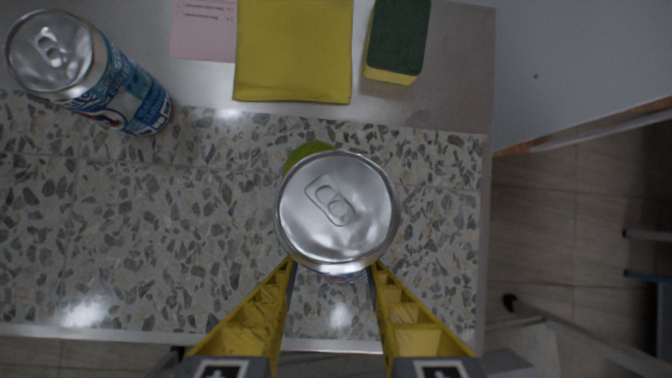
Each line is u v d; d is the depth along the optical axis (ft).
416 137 1.065
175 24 1.023
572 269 3.687
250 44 1.016
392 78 1.038
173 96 1.010
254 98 1.022
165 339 0.962
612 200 3.790
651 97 1.255
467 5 1.125
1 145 0.943
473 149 1.081
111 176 0.967
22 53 0.625
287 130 1.027
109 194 0.964
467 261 1.054
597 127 3.831
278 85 1.021
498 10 2.057
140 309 0.951
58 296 0.932
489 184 1.090
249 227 0.996
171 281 0.964
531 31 1.815
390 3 0.986
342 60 1.044
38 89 0.627
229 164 1.003
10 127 0.949
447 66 1.103
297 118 1.032
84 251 0.947
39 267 0.932
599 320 3.676
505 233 3.634
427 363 0.327
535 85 1.859
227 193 0.997
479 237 1.074
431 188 1.059
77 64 0.635
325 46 1.024
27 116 0.955
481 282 1.065
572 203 3.739
